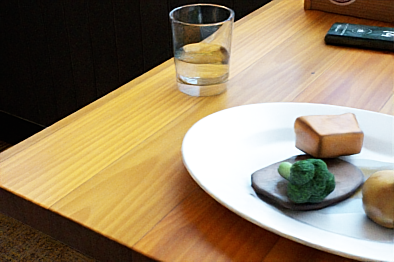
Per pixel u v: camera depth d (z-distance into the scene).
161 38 1.484
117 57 1.609
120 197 0.492
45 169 0.534
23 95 1.939
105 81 1.675
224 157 0.516
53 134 0.593
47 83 1.838
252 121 0.568
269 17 0.926
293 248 0.431
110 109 0.642
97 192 0.500
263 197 0.475
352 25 0.833
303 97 0.662
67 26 1.674
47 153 0.560
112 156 0.552
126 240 0.442
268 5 0.984
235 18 1.328
